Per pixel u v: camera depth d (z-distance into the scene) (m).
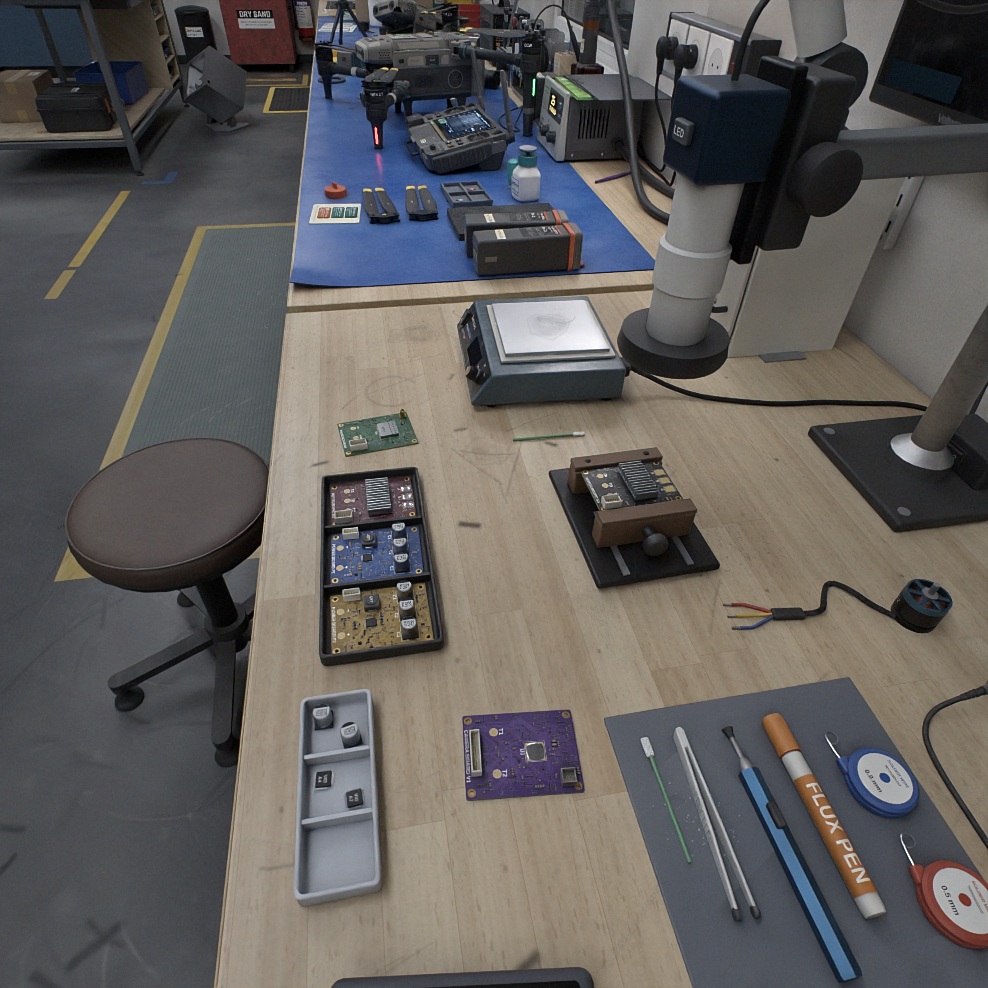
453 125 1.472
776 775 0.442
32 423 1.959
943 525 0.624
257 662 0.501
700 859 0.402
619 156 1.491
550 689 0.489
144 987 0.958
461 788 0.433
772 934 0.373
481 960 0.363
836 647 0.523
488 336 0.787
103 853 1.090
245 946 0.366
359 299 0.957
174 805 1.149
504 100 1.339
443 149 1.374
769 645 0.523
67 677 1.331
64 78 4.625
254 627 0.526
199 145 4.148
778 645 0.523
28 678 1.328
